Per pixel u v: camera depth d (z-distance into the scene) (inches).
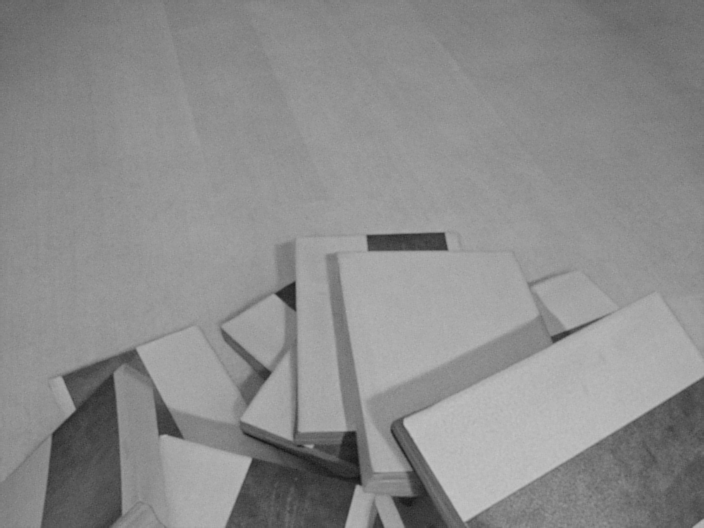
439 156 25.02
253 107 27.47
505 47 29.92
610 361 12.60
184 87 28.62
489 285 15.78
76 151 26.03
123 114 27.51
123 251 22.44
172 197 24.09
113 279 21.65
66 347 19.96
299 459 17.36
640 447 12.13
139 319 20.55
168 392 17.92
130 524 10.58
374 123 26.47
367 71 28.92
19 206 24.09
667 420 12.47
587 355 12.52
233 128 26.59
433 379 13.85
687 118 26.18
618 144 25.21
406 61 29.35
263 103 27.63
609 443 11.99
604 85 27.80
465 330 14.80
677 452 12.29
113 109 27.78
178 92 28.39
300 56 29.90
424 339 14.58
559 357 12.35
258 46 30.60
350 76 28.71
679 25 30.75
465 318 15.04
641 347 12.88
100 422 14.41
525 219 22.72
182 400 17.75
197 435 17.07
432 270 16.05
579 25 31.08
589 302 19.34
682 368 12.95
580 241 21.98
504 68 28.79
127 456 12.06
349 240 18.15
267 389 16.13
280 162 25.13
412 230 22.58
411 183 24.10
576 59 29.16
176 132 26.57
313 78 28.70
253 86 28.47
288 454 17.47
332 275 17.41
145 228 23.11
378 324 14.82
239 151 25.64
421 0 33.05
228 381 18.09
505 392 11.81
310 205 23.56
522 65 28.92
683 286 20.63
